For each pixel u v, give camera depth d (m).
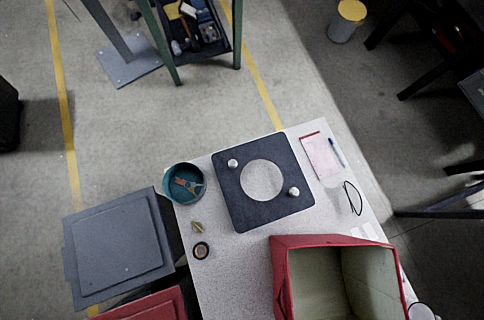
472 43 1.275
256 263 0.738
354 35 2.047
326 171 0.831
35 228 1.498
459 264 1.489
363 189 1.625
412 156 1.709
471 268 1.483
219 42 1.749
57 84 1.827
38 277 1.413
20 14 2.035
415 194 1.622
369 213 0.794
